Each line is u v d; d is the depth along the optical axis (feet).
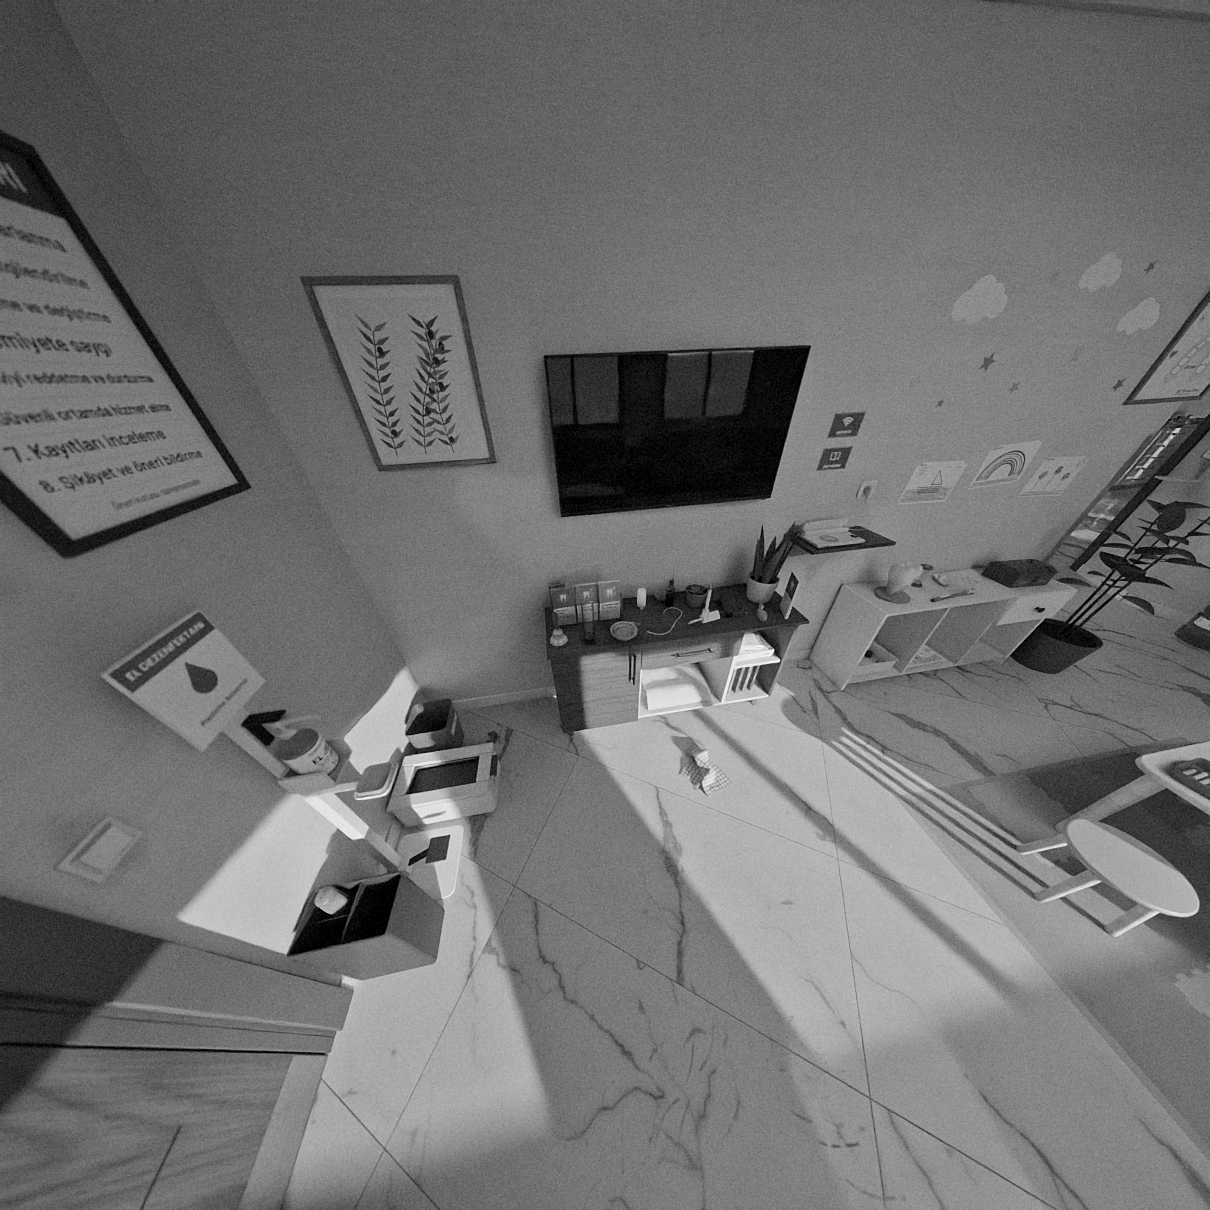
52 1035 1.701
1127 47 3.094
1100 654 7.356
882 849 4.558
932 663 6.958
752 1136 2.889
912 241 3.654
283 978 2.887
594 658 4.853
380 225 2.985
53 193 2.056
